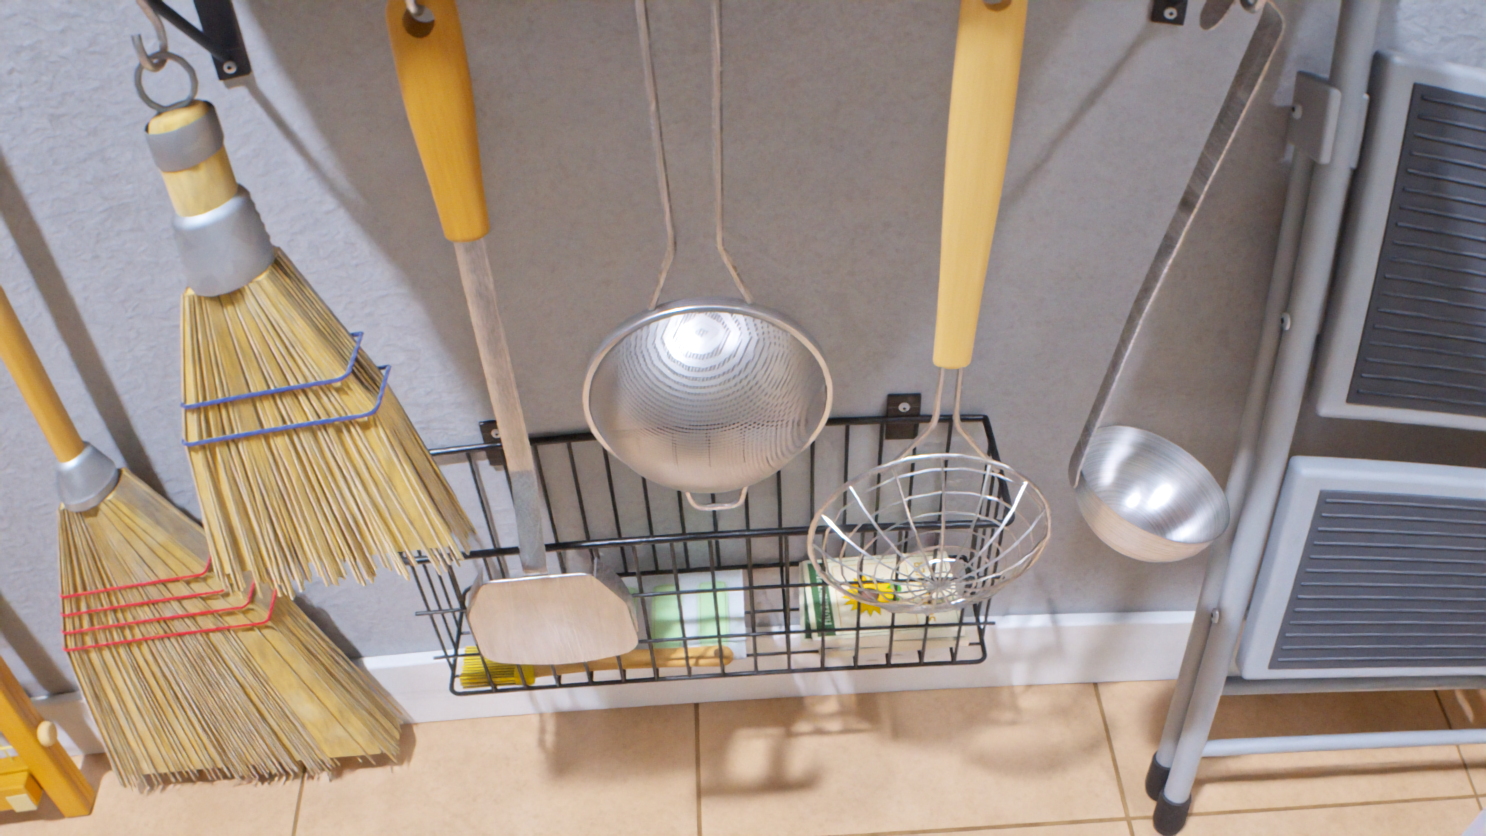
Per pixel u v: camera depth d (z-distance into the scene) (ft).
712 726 3.466
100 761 3.385
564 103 1.862
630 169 2.013
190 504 2.612
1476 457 2.800
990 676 3.502
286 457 1.610
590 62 1.792
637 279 2.249
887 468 1.877
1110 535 1.875
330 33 1.641
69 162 1.734
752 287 2.297
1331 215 1.891
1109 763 3.421
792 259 2.242
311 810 3.301
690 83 1.857
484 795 3.335
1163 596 3.291
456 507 1.871
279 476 1.641
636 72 1.823
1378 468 2.355
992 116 1.290
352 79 1.734
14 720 2.866
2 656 2.974
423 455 1.744
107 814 3.283
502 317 2.291
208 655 2.795
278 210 1.953
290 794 3.329
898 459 1.864
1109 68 1.859
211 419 1.521
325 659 2.968
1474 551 2.497
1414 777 3.419
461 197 1.334
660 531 2.922
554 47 1.753
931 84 1.893
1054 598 3.272
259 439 1.570
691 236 2.169
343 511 1.730
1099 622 3.316
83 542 2.373
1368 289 1.981
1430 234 1.875
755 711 3.495
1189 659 2.933
